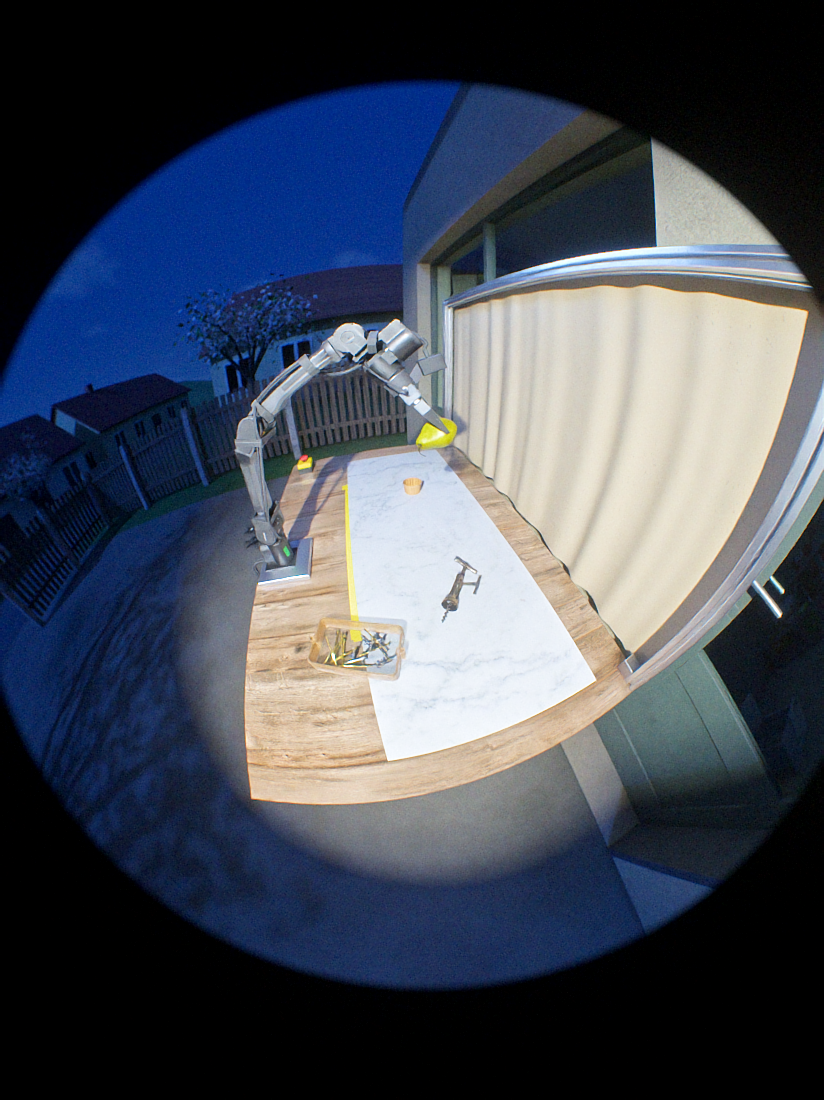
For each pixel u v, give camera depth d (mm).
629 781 515
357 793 279
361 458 1281
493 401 905
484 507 931
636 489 419
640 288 195
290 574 663
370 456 1296
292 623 563
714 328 116
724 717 237
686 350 190
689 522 296
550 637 533
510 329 638
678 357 214
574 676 450
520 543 784
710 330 125
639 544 427
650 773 435
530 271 381
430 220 821
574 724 366
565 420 585
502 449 919
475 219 591
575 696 414
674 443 295
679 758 339
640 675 376
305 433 3184
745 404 127
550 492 729
